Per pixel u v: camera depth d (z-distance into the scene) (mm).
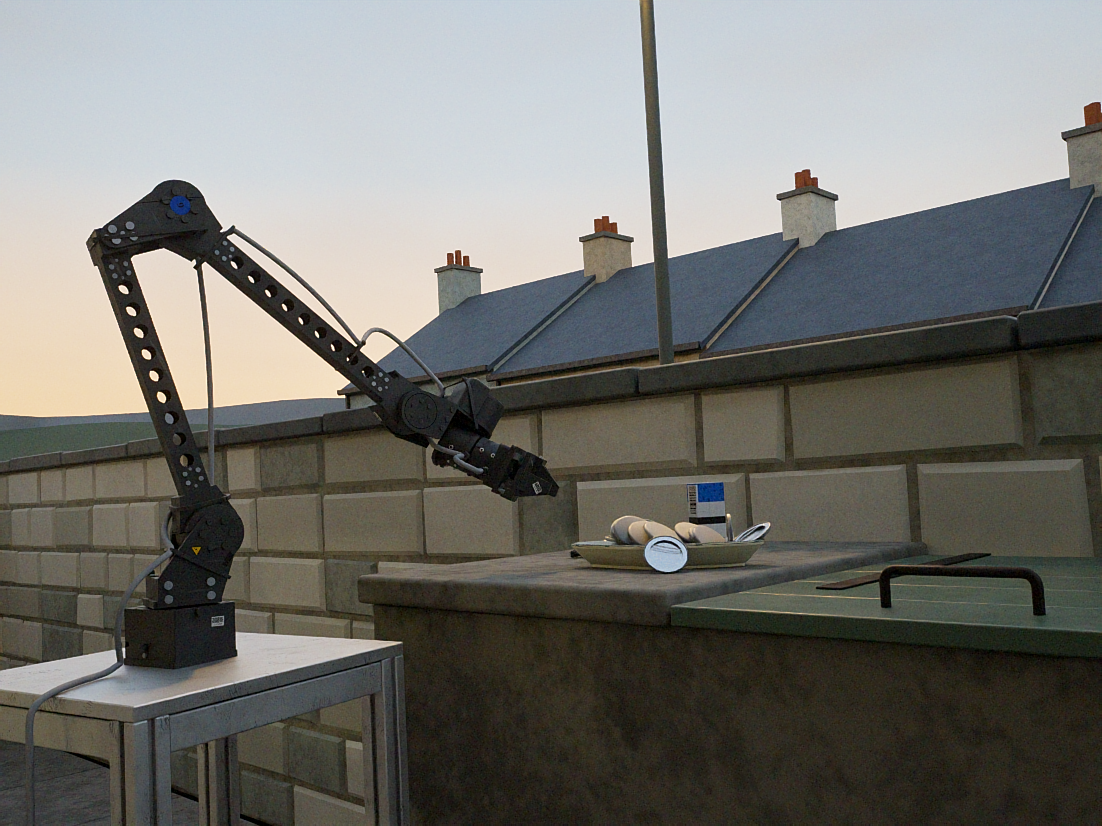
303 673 1123
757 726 1008
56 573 3972
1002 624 831
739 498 1806
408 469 2452
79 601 3806
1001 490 1487
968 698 865
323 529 2719
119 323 1197
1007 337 1467
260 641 1329
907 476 1599
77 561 3840
